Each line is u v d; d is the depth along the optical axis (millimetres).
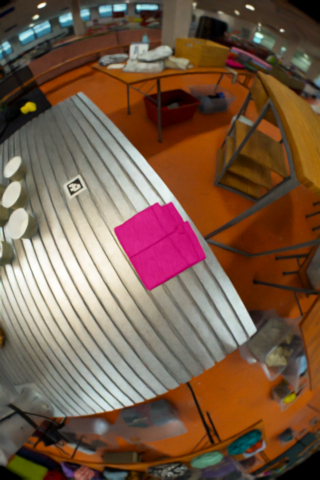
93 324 357
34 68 1436
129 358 337
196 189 1328
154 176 442
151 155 1402
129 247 373
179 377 323
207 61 706
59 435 544
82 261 391
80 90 1755
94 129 499
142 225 390
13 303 358
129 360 336
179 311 377
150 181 438
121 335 354
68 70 2106
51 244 399
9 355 311
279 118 374
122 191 444
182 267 369
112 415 859
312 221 1287
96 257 393
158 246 373
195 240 392
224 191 1329
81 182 439
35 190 437
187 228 397
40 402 242
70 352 335
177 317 363
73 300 369
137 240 379
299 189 1374
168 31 1105
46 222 414
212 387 946
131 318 362
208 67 773
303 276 706
